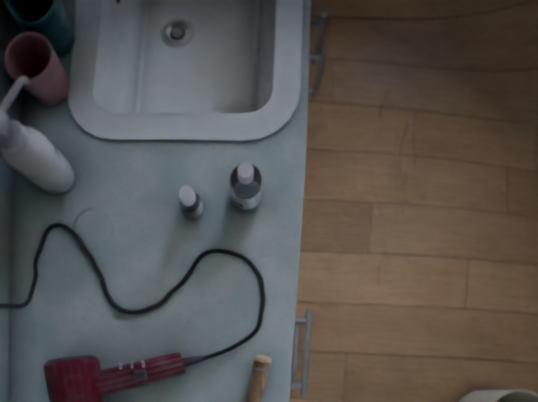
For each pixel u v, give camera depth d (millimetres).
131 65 782
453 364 1490
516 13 1380
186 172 684
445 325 1481
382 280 1481
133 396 719
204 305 699
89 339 716
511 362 1476
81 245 698
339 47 1422
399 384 1506
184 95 809
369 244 1475
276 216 681
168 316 705
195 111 811
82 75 676
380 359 1503
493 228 1443
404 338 1493
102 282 701
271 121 666
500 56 1390
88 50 672
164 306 704
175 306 703
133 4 759
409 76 1415
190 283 698
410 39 1403
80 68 676
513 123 1405
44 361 724
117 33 721
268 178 677
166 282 700
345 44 1419
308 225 1481
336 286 1492
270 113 665
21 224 707
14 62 616
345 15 1410
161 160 685
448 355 1488
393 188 1454
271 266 688
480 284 1462
